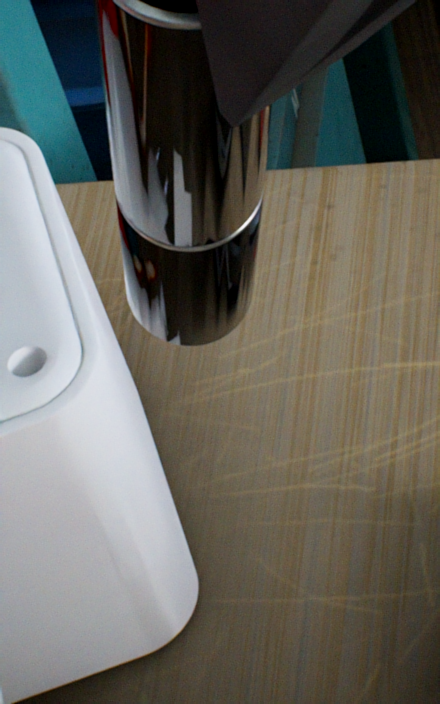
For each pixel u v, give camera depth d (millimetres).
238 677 310
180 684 311
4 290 287
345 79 826
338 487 331
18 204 300
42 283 286
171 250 154
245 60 103
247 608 318
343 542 323
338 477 333
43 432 271
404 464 331
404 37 1219
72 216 395
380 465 332
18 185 303
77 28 808
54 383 272
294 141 760
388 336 352
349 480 332
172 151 132
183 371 358
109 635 308
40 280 287
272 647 312
